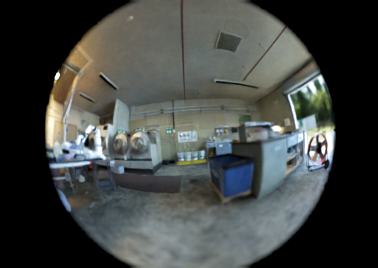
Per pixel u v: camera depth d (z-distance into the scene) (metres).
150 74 2.421
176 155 4.290
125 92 3.000
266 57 1.384
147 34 0.950
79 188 0.540
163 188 1.623
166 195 1.348
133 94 3.333
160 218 0.731
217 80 3.058
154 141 3.179
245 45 1.261
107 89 2.325
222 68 2.406
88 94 1.899
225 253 0.173
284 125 2.908
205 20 0.740
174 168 3.316
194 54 1.846
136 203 0.970
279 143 0.867
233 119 4.669
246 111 4.767
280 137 0.862
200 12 0.517
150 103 4.564
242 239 0.276
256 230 0.305
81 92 1.481
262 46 1.042
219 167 0.988
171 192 1.456
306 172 0.518
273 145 0.859
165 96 4.101
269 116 4.036
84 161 0.616
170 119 4.547
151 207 0.944
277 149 0.855
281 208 0.371
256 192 0.870
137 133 2.715
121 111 3.695
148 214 0.772
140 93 3.408
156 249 0.240
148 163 2.637
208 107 4.692
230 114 4.695
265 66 1.801
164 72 2.473
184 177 2.287
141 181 1.909
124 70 1.843
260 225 0.341
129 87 2.773
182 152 4.298
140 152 2.642
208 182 1.815
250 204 0.758
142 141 2.636
